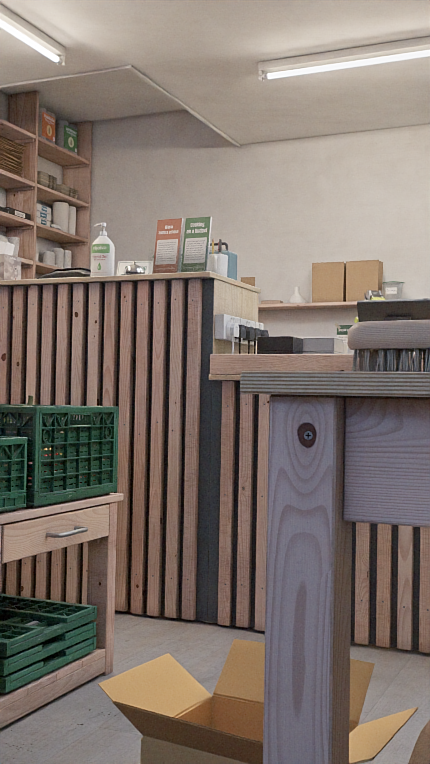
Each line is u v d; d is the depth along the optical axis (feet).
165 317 10.143
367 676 4.872
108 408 8.013
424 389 2.075
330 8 12.728
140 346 10.225
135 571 10.184
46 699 7.162
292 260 19.006
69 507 7.396
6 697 6.693
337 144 18.657
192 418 9.933
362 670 4.907
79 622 7.645
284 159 19.135
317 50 14.241
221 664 8.421
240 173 19.551
